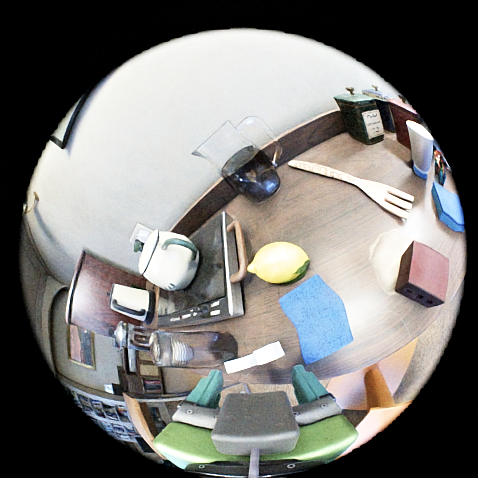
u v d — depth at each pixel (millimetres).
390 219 127
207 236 337
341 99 109
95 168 220
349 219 179
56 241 329
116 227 454
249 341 214
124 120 152
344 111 141
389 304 101
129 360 1369
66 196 209
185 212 445
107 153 207
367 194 159
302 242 224
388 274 115
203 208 431
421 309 57
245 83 156
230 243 298
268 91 177
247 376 185
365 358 94
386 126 106
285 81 143
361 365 93
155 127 215
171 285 269
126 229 479
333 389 504
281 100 198
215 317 230
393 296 101
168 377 1628
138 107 141
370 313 117
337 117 188
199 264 314
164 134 241
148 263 235
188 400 61
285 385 742
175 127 234
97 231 432
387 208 128
